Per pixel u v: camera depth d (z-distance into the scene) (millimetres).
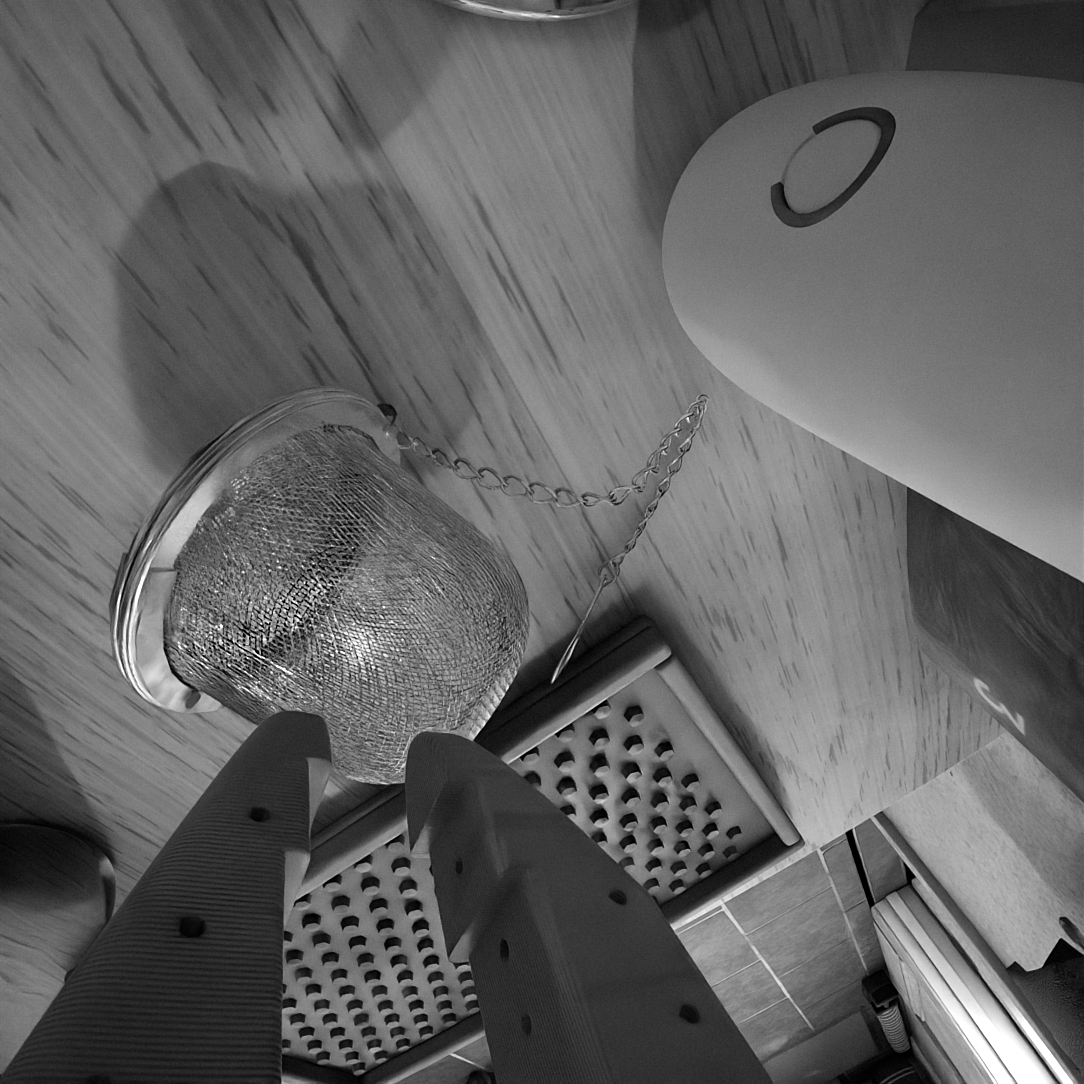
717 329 87
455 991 219
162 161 89
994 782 637
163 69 84
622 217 110
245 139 91
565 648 157
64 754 136
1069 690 132
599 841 189
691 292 91
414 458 123
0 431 102
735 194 78
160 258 96
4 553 112
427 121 96
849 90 70
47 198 88
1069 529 51
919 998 1932
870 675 195
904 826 1066
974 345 52
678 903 220
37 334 96
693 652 169
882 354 61
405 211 101
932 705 213
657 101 102
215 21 82
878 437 68
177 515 77
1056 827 554
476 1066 1717
